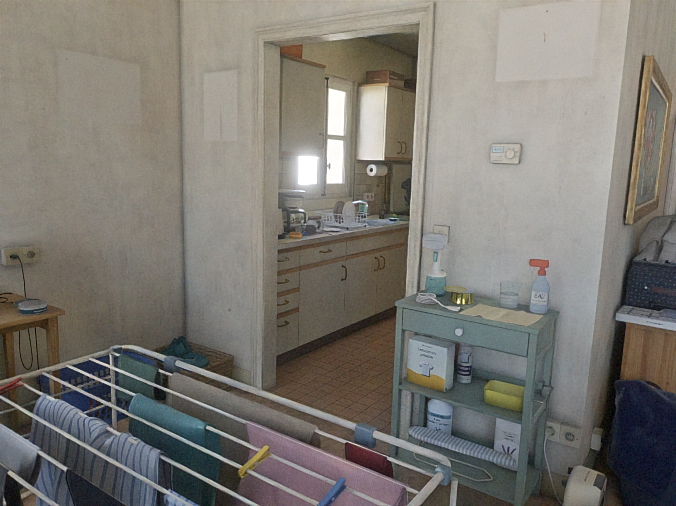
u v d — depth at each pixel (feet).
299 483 3.177
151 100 10.731
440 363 7.567
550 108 7.202
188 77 11.123
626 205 8.594
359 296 14.606
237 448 3.735
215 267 11.340
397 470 8.340
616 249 8.214
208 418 3.884
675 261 8.979
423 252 8.529
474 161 7.882
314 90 13.293
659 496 7.461
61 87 9.242
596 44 6.802
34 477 3.194
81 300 10.005
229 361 10.866
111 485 3.284
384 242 15.402
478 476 7.505
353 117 16.813
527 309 7.420
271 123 10.227
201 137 11.114
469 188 7.974
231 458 3.778
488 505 7.551
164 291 11.548
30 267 9.169
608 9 6.681
